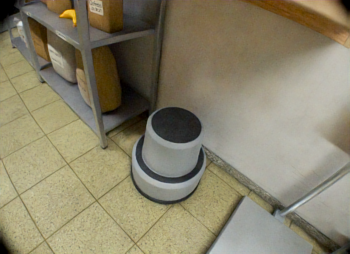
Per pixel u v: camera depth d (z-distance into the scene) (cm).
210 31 78.9
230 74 83.2
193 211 96.1
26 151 101.8
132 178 100.0
